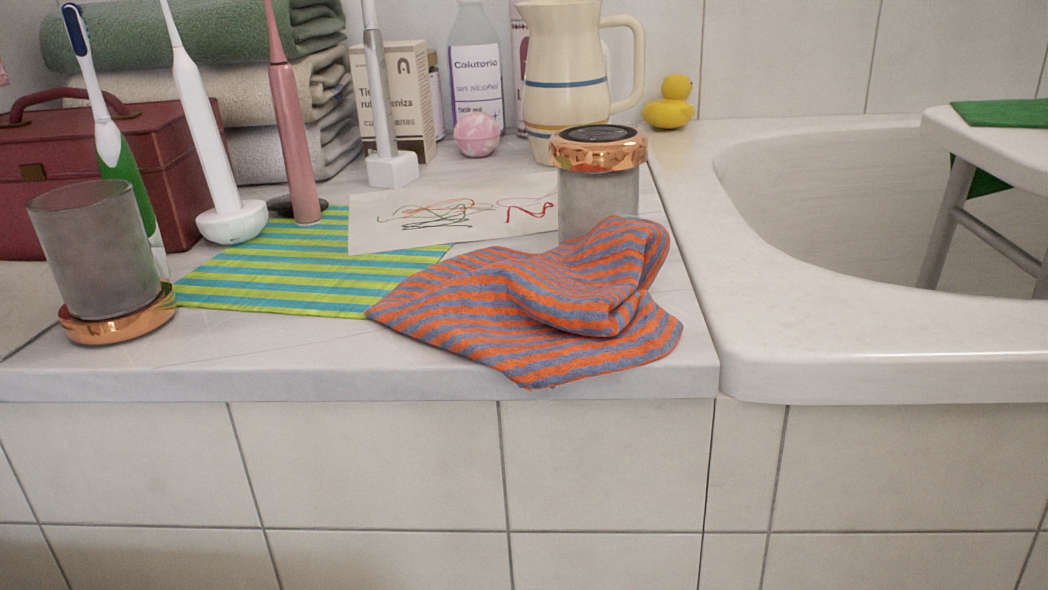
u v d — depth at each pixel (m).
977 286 1.088
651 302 0.488
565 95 0.836
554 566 0.570
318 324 0.542
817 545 0.542
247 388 0.497
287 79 0.676
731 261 0.603
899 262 1.078
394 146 0.847
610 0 1.022
